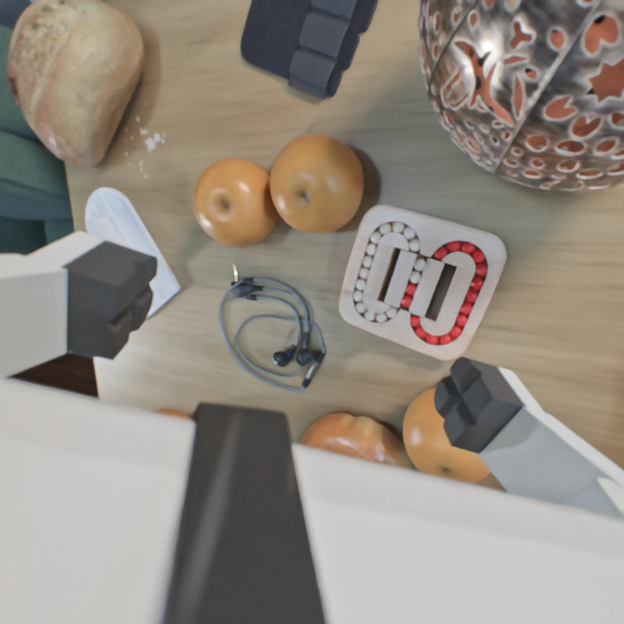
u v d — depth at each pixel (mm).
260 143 300
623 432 245
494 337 263
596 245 227
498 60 115
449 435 85
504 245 247
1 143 542
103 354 65
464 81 131
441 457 229
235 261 337
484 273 239
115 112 313
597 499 60
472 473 226
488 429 80
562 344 247
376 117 260
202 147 323
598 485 60
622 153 184
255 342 349
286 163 227
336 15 251
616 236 222
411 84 247
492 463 81
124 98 311
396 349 295
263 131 297
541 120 120
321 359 319
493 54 116
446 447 226
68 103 284
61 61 268
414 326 267
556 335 247
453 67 132
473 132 146
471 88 130
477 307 246
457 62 129
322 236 297
